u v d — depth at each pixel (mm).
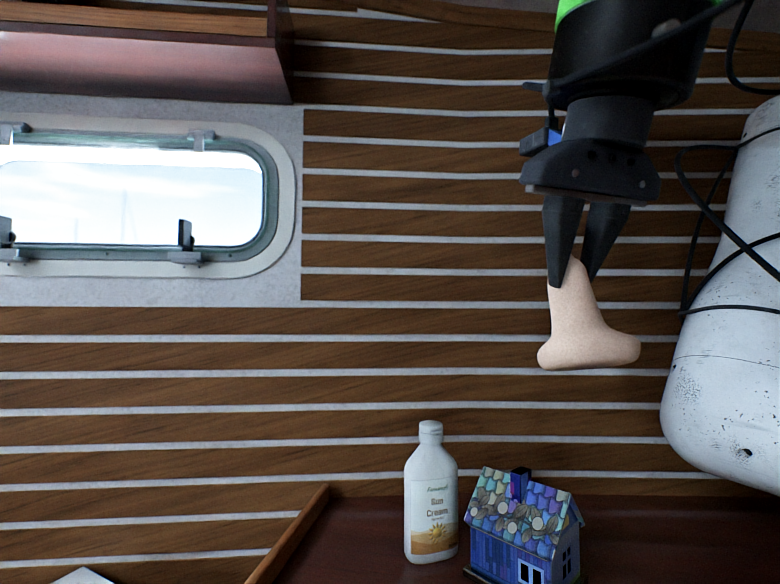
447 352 644
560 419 638
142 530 588
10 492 575
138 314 605
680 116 661
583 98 277
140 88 597
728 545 493
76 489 585
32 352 589
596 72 244
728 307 388
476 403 646
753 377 344
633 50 223
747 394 338
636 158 291
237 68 547
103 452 590
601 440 638
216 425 606
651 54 236
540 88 282
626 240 655
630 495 626
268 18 506
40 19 481
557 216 291
